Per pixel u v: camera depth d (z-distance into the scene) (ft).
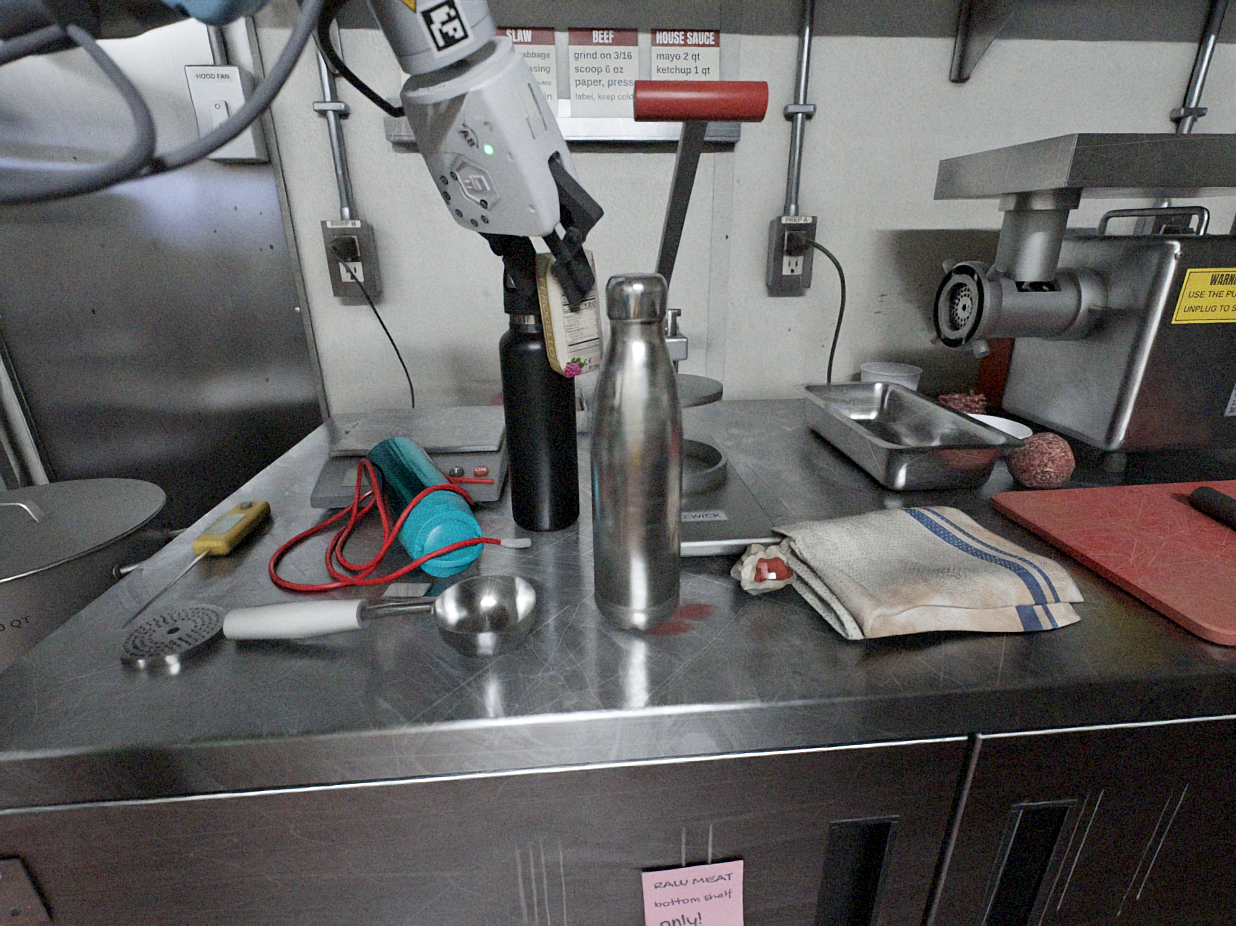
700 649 1.472
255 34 2.803
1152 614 1.584
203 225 3.073
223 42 2.809
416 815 1.330
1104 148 1.989
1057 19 3.087
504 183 1.283
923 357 3.679
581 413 3.054
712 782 1.371
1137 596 1.645
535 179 1.257
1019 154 2.207
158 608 1.657
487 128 1.195
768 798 1.405
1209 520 1.998
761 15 2.971
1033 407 2.845
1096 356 2.490
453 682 1.371
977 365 3.728
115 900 1.345
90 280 3.119
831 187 3.285
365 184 3.088
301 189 3.071
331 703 1.312
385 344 3.380
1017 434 2.837
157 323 3.221
